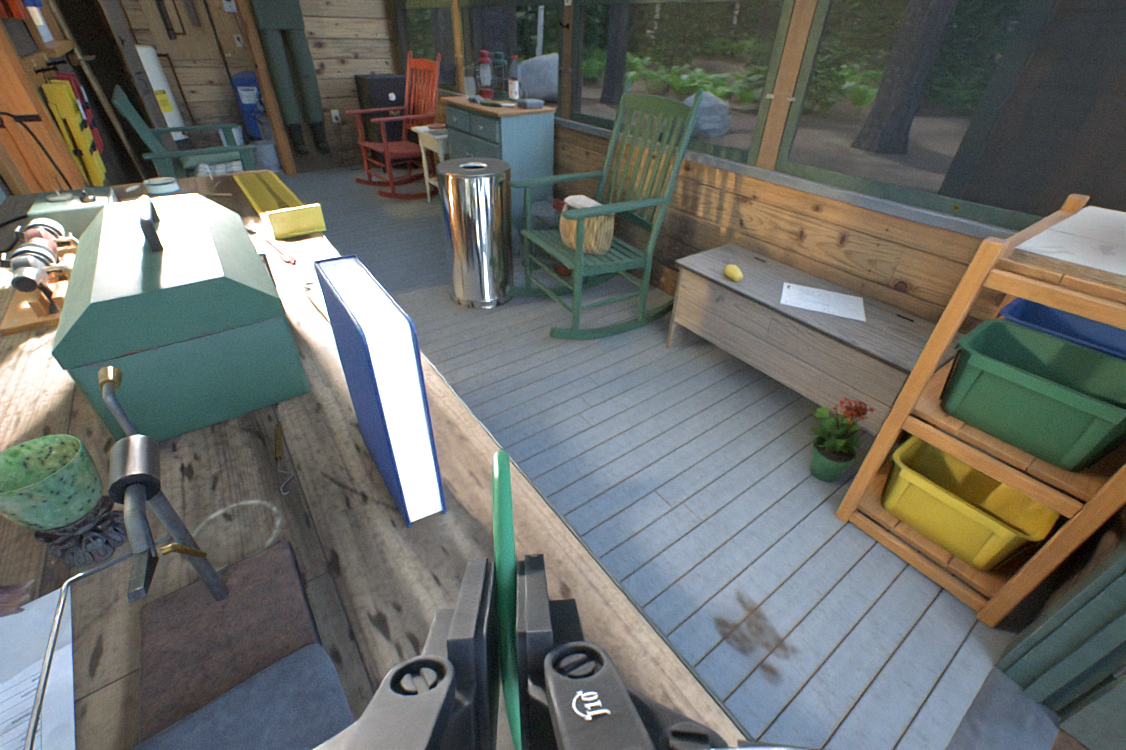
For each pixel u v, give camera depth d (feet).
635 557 4.762
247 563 1.355
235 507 1.580
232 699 1.017
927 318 5.913
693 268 6.864
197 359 1.749
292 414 1.959
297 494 1.629
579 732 0.227
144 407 1.721
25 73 6.243
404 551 1.465
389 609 1.318
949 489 5.063
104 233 1.974
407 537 1.506
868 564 4.745
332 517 1.558
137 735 1.078
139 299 1.565
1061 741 3.598
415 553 1.461
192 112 18.193
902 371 4.985
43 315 2.463
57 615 0.889
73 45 10.182
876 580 4.608
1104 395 3.918
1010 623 4.309
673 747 0.231
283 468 1.721
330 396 2.058
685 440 6.132
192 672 1.128
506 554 0.405
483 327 8.274
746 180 7.307
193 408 1.819
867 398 5.425
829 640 4.142
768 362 6.365
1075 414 3.531
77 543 1.357
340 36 15.205
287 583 1.310
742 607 4.366
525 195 7.878
